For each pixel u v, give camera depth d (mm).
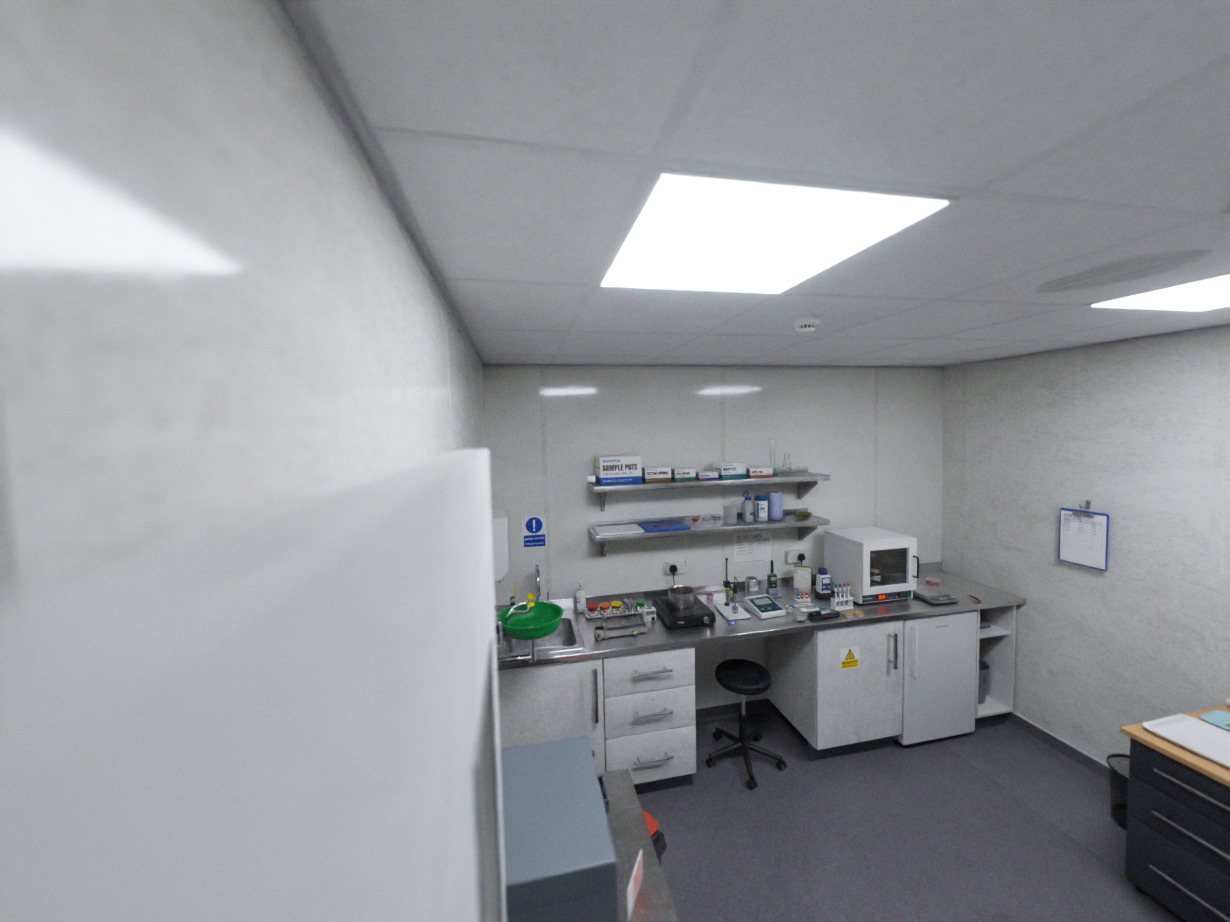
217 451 309
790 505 3185
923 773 2611
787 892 1965
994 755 2738
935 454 3413
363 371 609
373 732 142
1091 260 1163
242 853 76
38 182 196
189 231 289
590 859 894
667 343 2178
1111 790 2331
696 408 3007
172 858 61
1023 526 2893
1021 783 2523
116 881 53
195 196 296
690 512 3034
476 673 435
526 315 1586
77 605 76
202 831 67
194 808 65
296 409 421
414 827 187
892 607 2796
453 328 1510
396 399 770
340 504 179
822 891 1966
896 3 436
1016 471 2923
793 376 3140
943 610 2760
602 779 1433
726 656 3140
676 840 2224
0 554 179
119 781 54
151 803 58
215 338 311
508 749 1209
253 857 79
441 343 1256
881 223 903
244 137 353
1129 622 2401
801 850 2157
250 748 79
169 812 61
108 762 52
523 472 2797
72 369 210
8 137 185
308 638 101
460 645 335
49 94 204
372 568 146
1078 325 1980
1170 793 1800
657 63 501
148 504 250
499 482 2770
